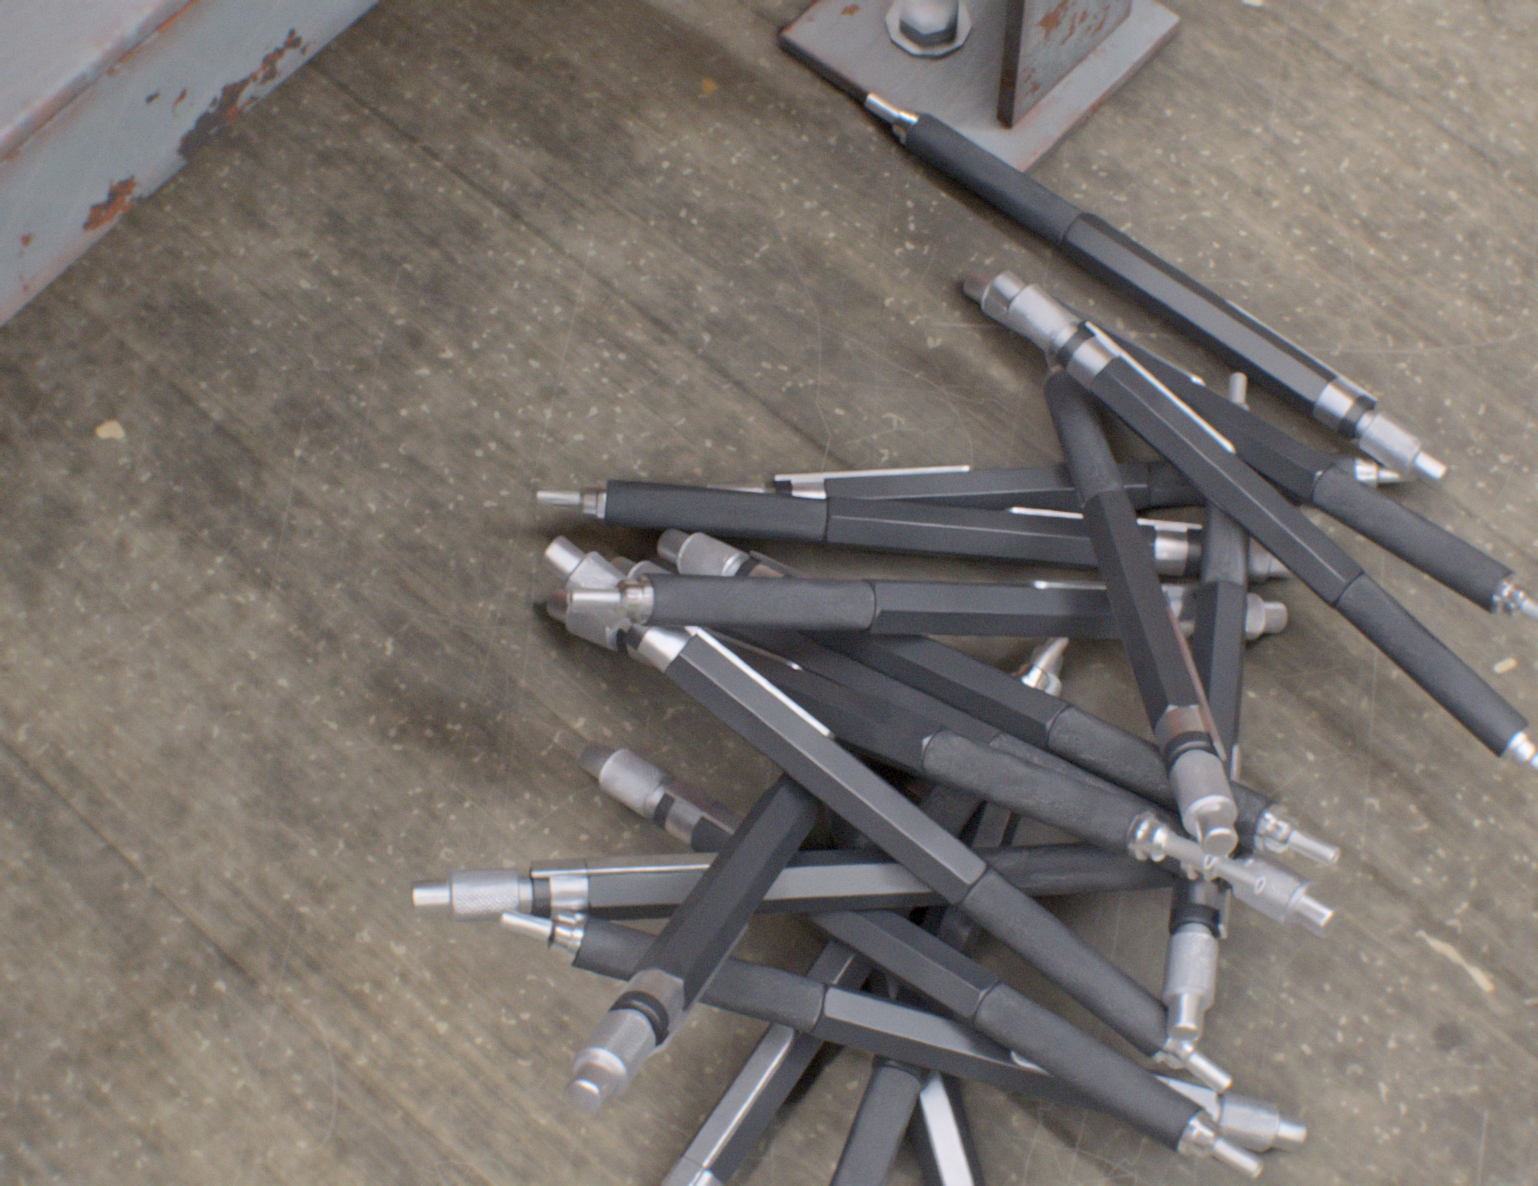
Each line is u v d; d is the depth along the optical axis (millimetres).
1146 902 450
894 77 524
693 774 462
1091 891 428
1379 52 533
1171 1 539
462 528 484
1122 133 523
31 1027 441
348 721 467
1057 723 420
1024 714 422
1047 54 507
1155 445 462
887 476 478
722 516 469
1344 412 479
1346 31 536
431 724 466
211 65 304
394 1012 442
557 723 466
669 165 520
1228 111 526
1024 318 473
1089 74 524
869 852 421
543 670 471
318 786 461
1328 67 531
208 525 485
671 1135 432
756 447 491
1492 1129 430
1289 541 451
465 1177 429
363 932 449
